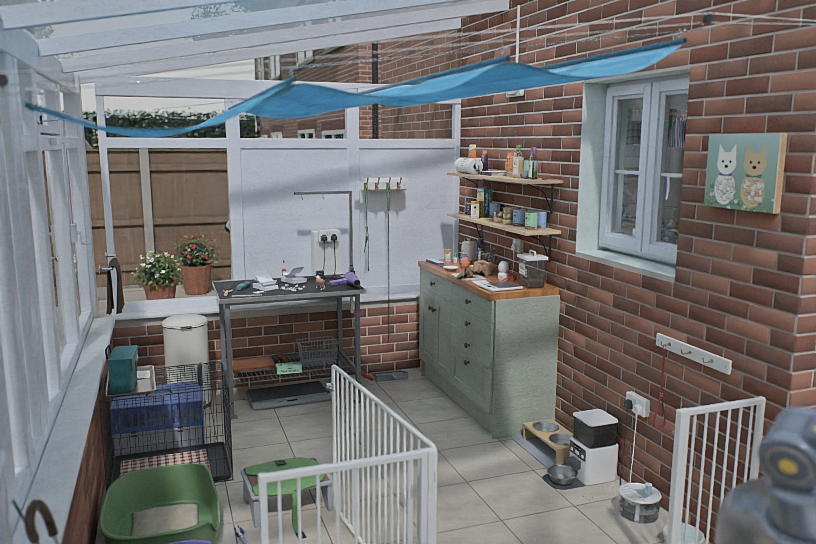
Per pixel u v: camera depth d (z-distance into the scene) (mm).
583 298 3923
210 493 3375
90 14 2374
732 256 2880
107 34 3092
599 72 2336
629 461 3607
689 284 3123
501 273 4431
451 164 5430
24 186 2570
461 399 4654
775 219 2661
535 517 3296
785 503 1262
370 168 5214
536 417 4243
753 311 2787
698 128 3013
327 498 3342
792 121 2565
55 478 2415
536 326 4133
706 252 3010
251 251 5018
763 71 2674
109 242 4670
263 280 4604
